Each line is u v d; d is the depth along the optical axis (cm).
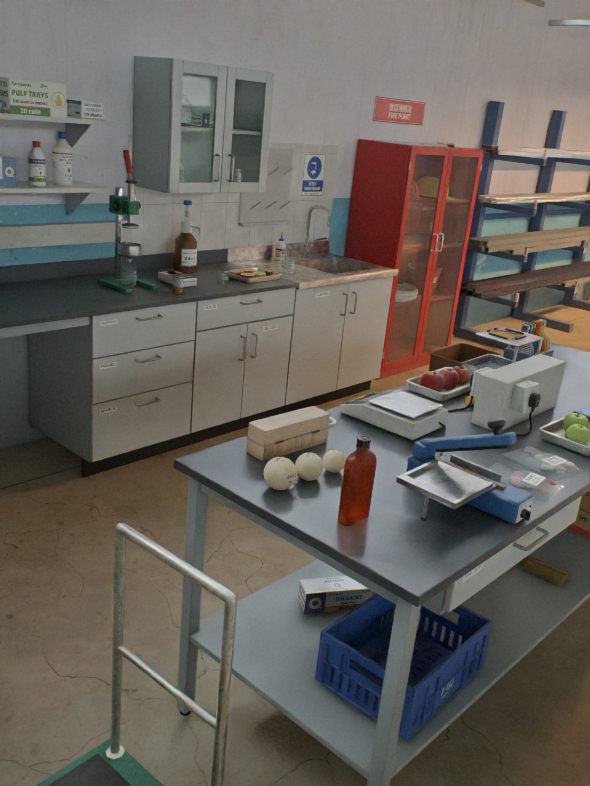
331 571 263.1
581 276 783.3
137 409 375.7
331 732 195.3
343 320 475.0
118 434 371.7
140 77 382.8
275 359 439.3
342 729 196.5
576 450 237.6
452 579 168.1
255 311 415.4
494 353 457.6
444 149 522.7
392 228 517.9
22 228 363.1
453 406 266.8
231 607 153.4
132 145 397.7
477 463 223.7
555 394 273.1
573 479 219.6
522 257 631.9
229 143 403.5
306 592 237.5
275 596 246.8
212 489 198.9
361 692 201.3
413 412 236.5
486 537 184.0
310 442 222.5
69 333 356.4
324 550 174.9
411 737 196.3
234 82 394.0
